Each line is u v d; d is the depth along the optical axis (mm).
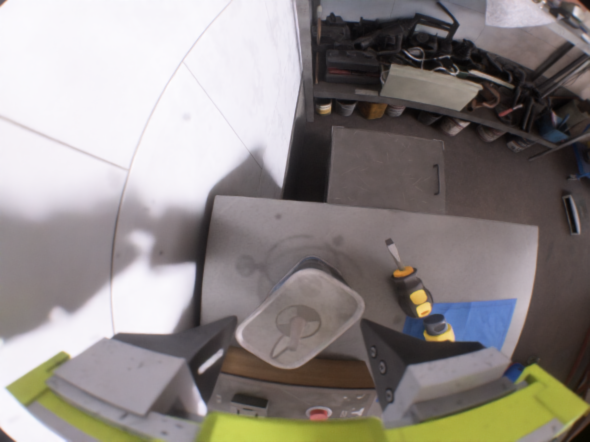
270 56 364
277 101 499
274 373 164
